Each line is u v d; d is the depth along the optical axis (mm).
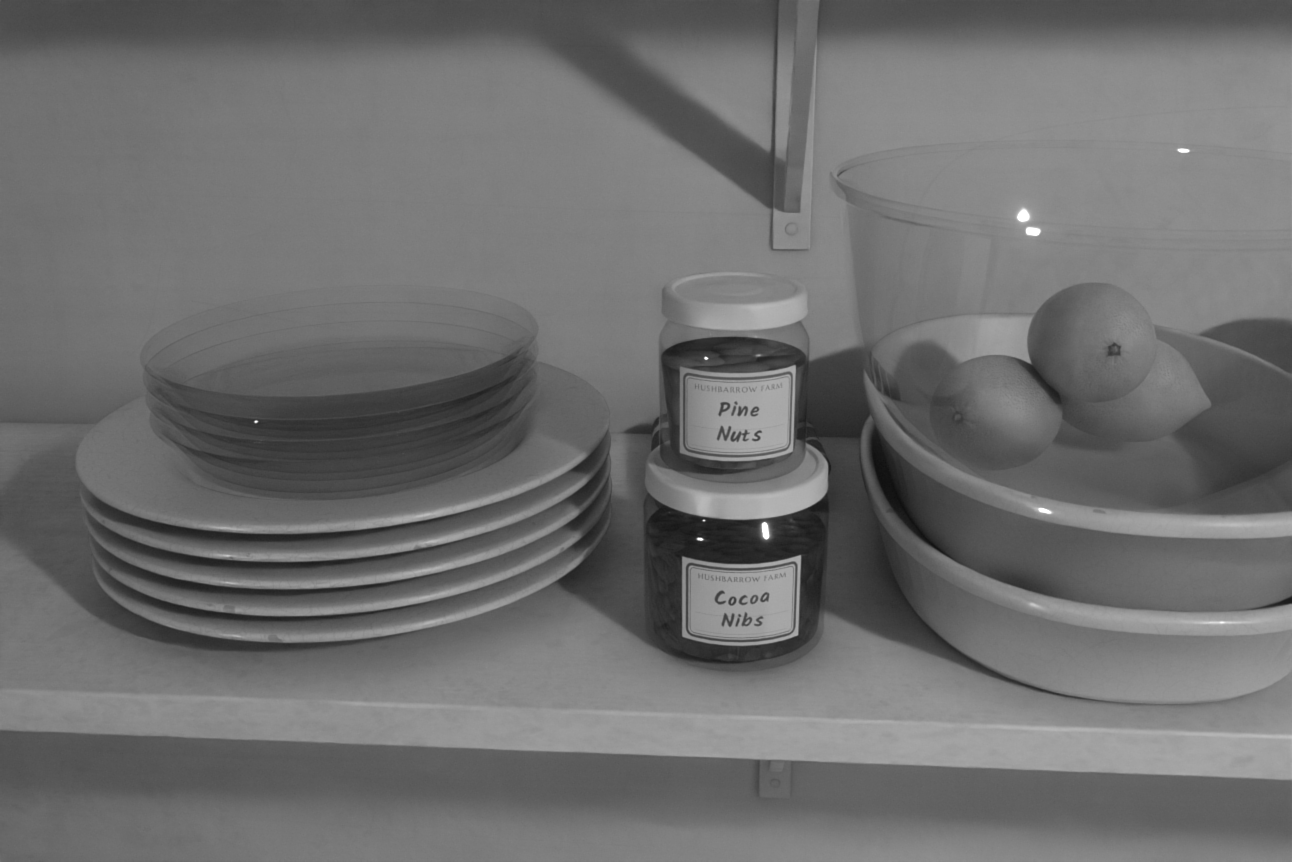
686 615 562
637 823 973
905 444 563
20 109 823
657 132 795
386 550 549
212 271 850
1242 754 521
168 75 808
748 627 556
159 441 651
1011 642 536
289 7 787
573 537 618
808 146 786
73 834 1022
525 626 610
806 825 961
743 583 549
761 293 543
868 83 774
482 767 967
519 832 985
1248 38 748
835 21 764
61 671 576
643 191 808
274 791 991
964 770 933
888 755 535
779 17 762
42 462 823
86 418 895
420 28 785
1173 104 764
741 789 955
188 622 568
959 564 542
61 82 815
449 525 572
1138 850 944
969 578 532
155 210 839
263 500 576
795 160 748
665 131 794
